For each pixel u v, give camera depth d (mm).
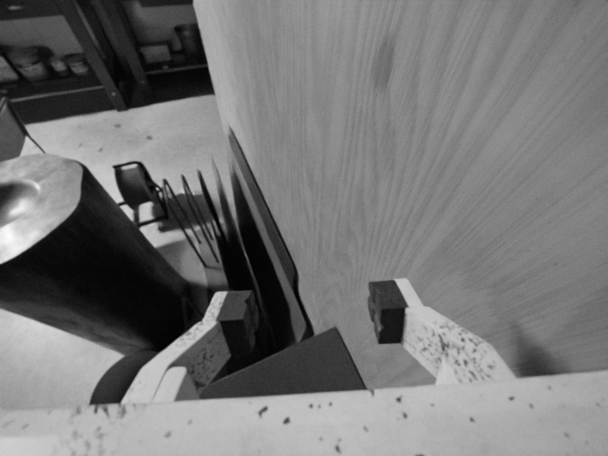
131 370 917
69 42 2243
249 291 98
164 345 1097
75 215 573
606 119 63
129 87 2505
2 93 1941
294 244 467
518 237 93
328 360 343
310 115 230
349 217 221
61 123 2096
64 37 2208
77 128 2063
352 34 143
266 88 329
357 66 148
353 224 218
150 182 1454
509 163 88
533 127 79
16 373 1033
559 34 67
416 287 162
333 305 352
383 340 91
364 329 270
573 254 79
